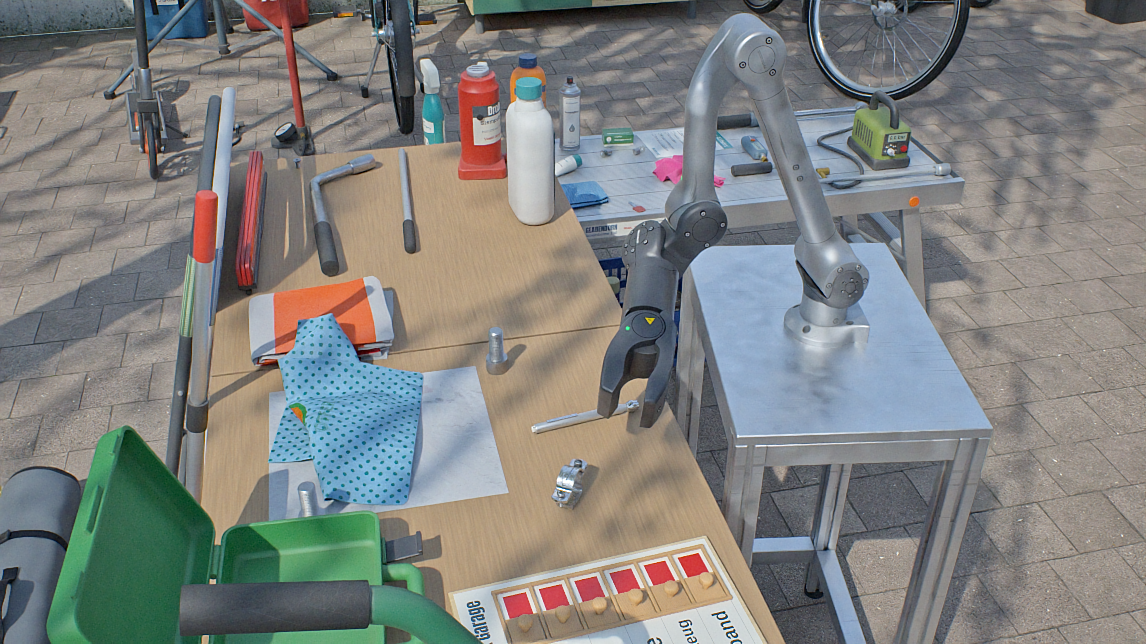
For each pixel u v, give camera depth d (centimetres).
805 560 209.7
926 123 413.9
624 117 417.0
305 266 174.6
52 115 418.1
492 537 124.3
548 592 116.3
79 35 495.9
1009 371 280.3
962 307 305.7
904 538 230.0
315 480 132.1
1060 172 379.0
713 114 130.8
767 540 210.2
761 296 161.4
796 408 139.1
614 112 420.8
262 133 403.7
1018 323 299.2
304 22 502.7
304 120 393.1
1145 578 220.4
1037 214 352.6
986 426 136.1
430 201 193.6
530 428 140.7
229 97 184.2
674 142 277.3
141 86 358.0
